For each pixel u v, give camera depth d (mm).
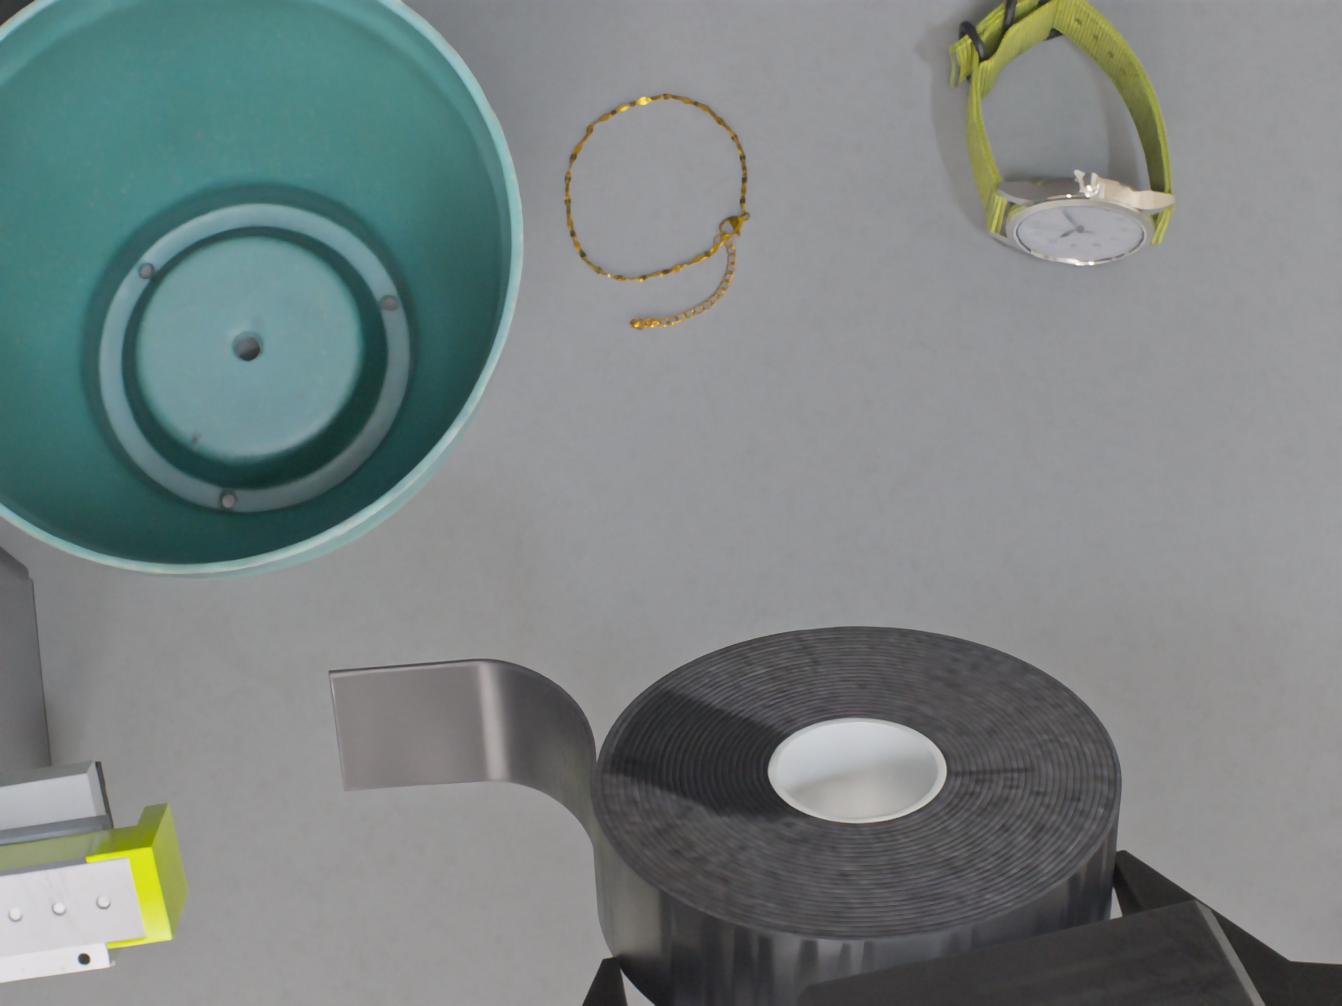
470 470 686
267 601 676
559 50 713
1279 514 691
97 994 652
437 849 664
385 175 668
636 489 686
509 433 688
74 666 670
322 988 655
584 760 402
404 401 674
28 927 504
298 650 674
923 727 394
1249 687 681
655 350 695
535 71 711
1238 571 687
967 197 707
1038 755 386
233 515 664
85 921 505
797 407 693
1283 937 666
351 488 661
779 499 687
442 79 608
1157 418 696
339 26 624
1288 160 714
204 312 676
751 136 709
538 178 704
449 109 620
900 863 363
